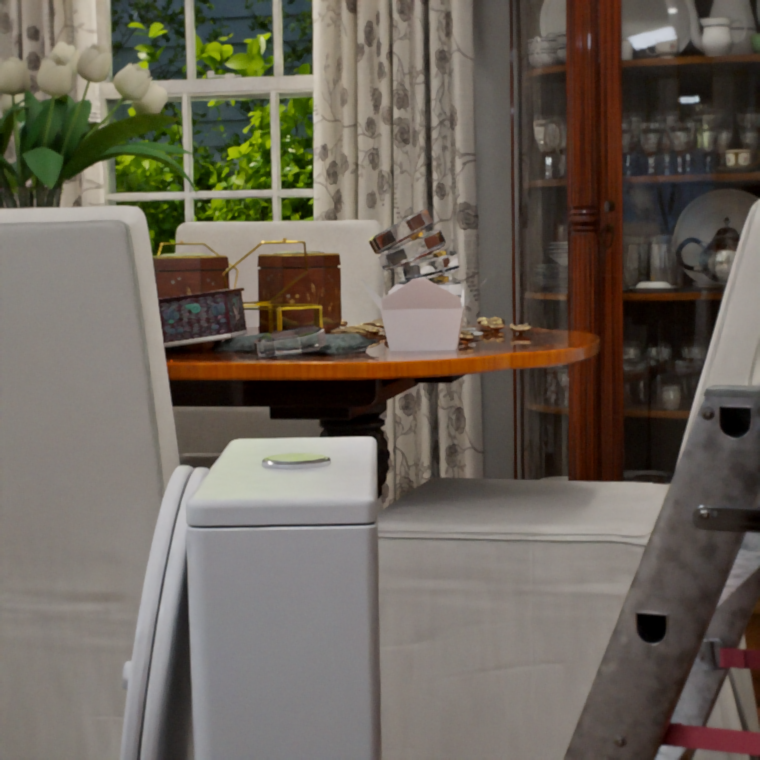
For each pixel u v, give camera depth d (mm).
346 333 2728
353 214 4373
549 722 2544
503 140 4413
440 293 2471
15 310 2221
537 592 2530
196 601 1061
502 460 4490
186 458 3323
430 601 2565
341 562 1056
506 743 2559
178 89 4621
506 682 2552
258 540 1055
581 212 3945
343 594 1059
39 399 2259
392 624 2580
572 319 3990
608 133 3945
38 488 2305
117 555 2309
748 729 2514
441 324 2497
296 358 2391
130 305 2189
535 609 2533
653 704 1734
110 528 2301
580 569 2513
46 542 2328
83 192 4505
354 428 2752
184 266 2774
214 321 2545
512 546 2532
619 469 4005
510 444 4482
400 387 2902
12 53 4549
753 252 2415
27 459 2294
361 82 4332
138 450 2258
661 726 1732
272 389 2429
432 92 4283
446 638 2565
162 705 1081
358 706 1068
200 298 2536
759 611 4002
